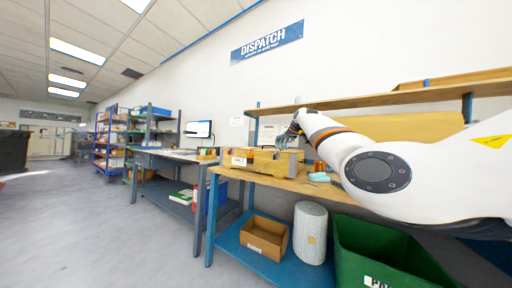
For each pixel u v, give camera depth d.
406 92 0.577
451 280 0.392
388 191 0.086
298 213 0.749
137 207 1.419
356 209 0.865
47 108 6.002
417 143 0.096
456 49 0.678
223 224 1.188
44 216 1.201
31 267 0.739
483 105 0.629
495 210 0.059
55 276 0.697
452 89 0.531
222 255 0.865
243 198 1.311
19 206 1.348
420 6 0.753
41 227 1.058
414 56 0.756
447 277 0.404
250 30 1.405
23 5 1.448
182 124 1.979
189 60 2.013
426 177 0.075
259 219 0.969
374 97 0.650
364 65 0.876
